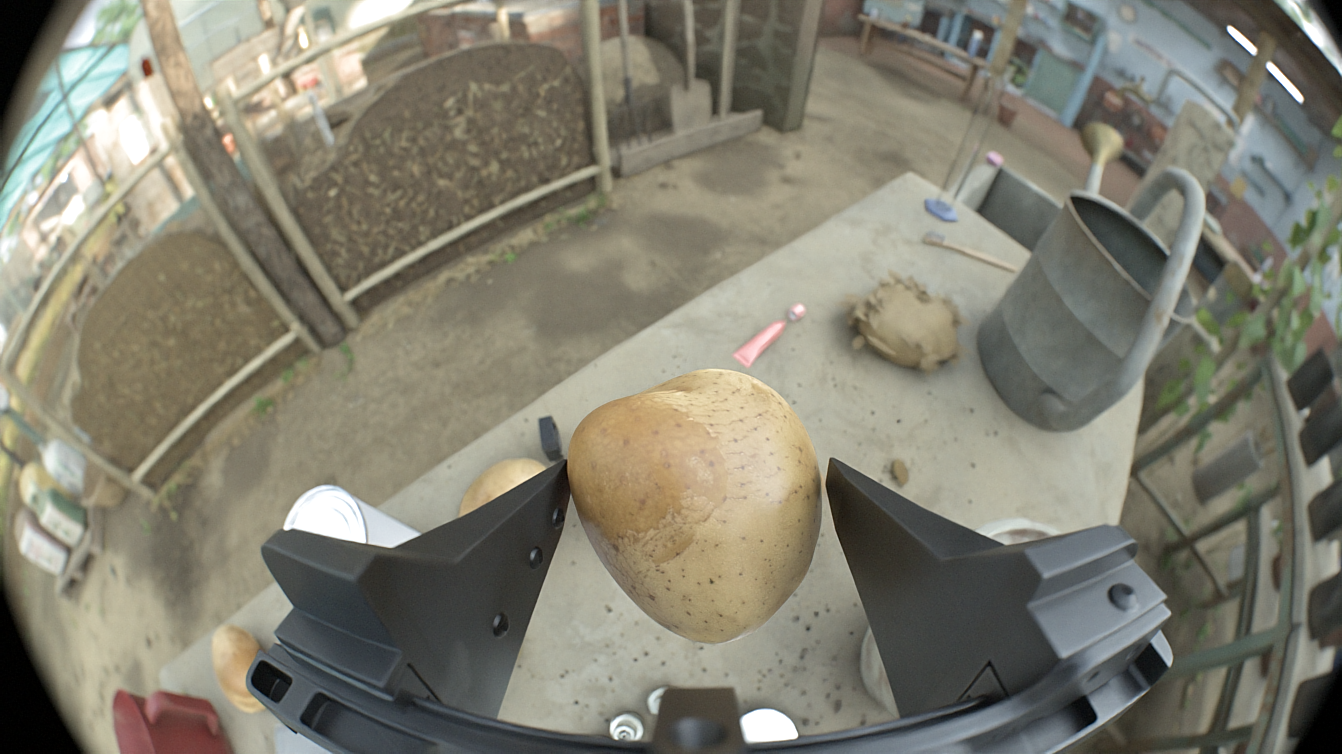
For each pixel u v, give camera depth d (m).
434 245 1.296
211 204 0.609
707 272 1.426
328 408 1.041
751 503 0.099
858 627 0.271
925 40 3.084
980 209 1.380
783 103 2.010
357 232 1.083
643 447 0.100
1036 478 0.344
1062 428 0.286
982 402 0.399
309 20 1.287
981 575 0.053
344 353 1.154
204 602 0.576
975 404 0.397
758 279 0.492
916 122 2.534
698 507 0.097
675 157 1.886
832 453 0.364
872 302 0.404
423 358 1.174
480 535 0.076
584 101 1.376
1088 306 0.273
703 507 0.097
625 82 1.550
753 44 1.895
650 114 2.004
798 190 1.781
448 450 1.006
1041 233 1.210
